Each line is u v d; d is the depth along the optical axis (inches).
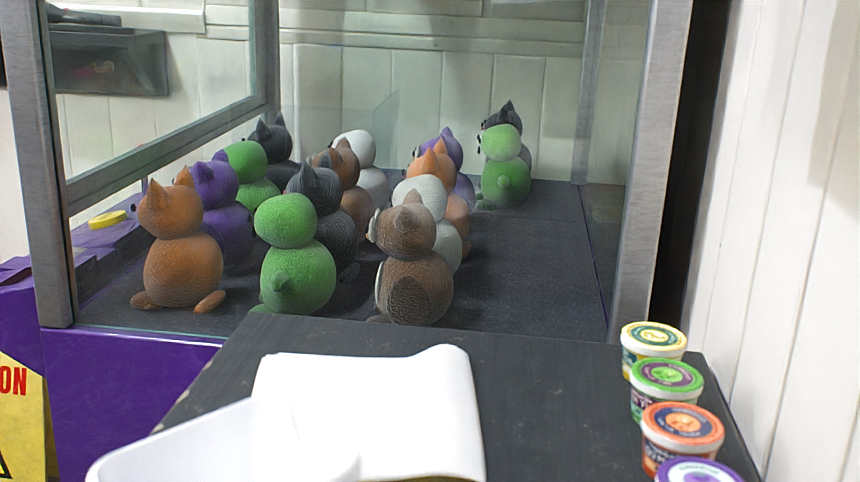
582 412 21.02
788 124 19.81
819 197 17.42
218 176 35.99
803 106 18.85
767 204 21.16
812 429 16.82
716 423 18.25
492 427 20.18
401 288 30.46
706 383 22.77
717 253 25.58
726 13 26.82
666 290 33.19
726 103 25.89
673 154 34.00
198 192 35.74
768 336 20.04
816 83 18.13
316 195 35.27
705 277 26.85
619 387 22.36
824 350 16.52
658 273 35.29
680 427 18.07
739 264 23.05
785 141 19.94
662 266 34.52
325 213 36.00
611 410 21.17
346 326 25.40
